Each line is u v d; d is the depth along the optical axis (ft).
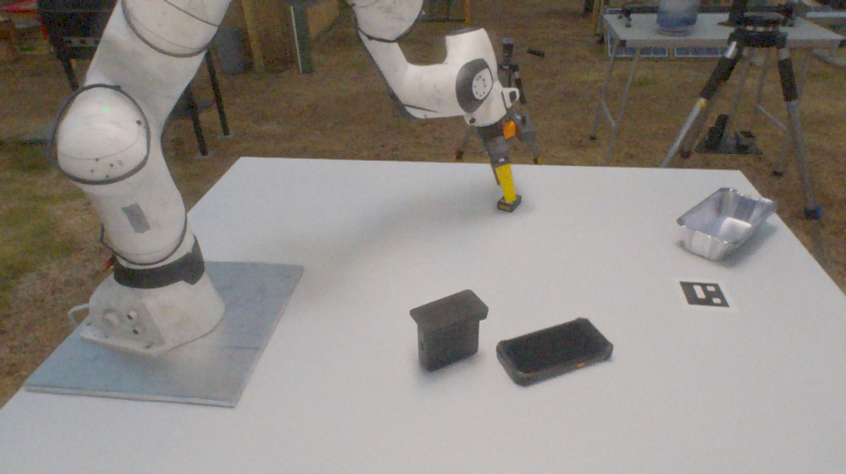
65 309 7.022
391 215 3.950
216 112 13.177
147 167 2.184
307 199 4.188
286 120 12.599
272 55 16.384
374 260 3.478
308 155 10.903
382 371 2.677
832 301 3.031
